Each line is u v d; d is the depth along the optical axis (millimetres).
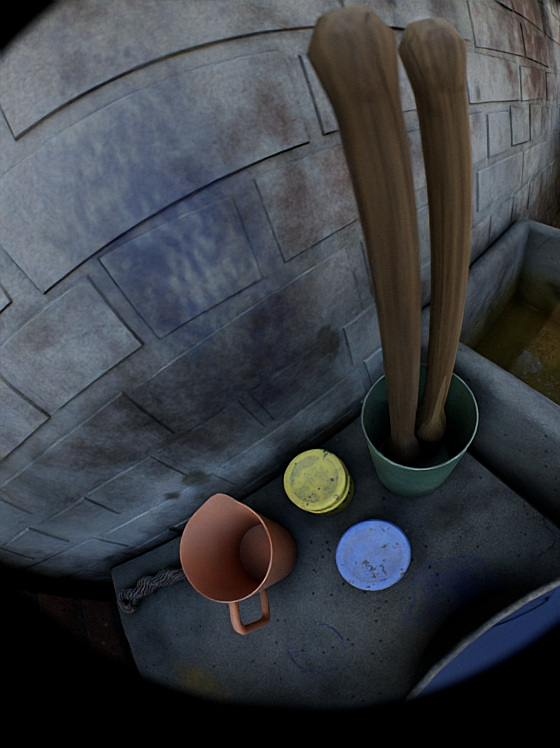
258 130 156
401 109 62
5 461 135
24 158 87
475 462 292
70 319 142
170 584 242
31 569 180
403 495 282
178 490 279
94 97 95
